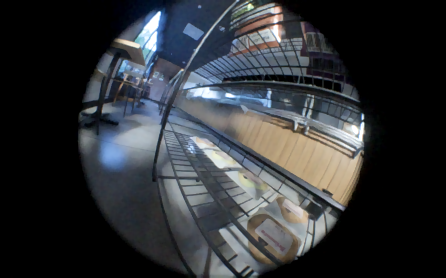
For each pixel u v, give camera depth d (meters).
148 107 2.493
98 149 0.328
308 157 0.936
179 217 0.318
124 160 0.427
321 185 0.723
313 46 0.075
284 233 0.087
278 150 1.261
